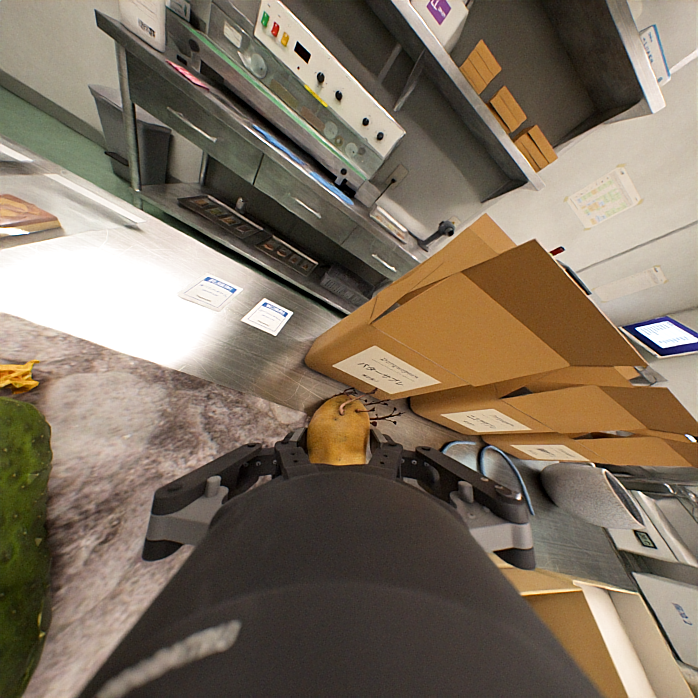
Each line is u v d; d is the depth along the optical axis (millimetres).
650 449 239
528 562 68
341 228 1014
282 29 745
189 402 151
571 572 275
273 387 194
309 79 828
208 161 1278
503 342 138
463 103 839
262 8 718
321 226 1024
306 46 765
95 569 95
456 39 771
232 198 1474
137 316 165
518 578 164
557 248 1268
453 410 246
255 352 204
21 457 84
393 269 1106
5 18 986
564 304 100
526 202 1197
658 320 1522
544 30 775
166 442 132
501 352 146
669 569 1014
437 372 180
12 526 75
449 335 142
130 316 162
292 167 833
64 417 115
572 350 128
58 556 92
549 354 139
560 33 764
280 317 245
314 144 880
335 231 1032
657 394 142
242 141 809
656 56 691
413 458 120
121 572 98
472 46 828
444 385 195
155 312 174
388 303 150
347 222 986
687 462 247
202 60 757
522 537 70
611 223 1205
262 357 205
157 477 121
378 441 139
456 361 163
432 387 203
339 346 182
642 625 260
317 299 1692
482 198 1218
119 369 140
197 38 710
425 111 987
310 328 267
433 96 947
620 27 629
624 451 256
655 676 238
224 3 748
